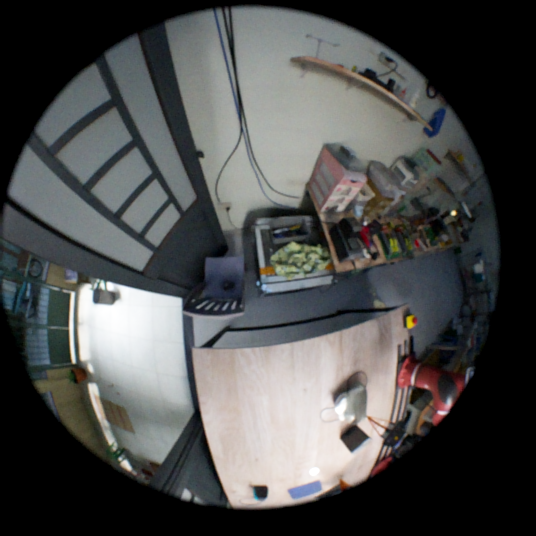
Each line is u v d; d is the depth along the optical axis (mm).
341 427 305
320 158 706
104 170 228
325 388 412
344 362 450
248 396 416
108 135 184
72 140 102
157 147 354
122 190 328
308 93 363
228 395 417
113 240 373
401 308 512
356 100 330
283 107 450
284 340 1239
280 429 341
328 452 235
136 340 1186
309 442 289
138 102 186
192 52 162
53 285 897
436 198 839
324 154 653
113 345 1123
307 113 468
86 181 200
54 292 902
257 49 182
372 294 1363
